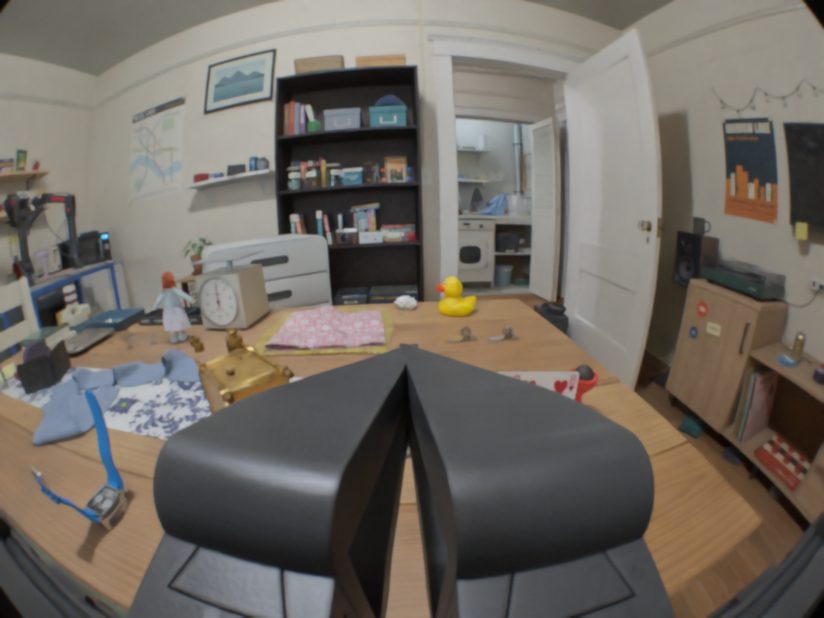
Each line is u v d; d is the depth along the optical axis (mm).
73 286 685
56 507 142
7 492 109
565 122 2967
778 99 523
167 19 1196
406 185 1717
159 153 1769
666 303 1889
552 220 3183
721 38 695
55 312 1435
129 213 1882
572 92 1738
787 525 370
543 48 1644
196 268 1823
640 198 1328
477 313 719
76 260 1205
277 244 1241
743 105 804
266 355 525
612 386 390
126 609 98
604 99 1421
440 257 2114
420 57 1705
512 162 4212
